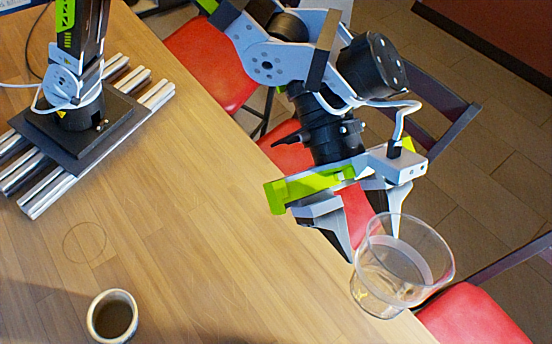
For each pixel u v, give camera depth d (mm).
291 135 387
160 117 760
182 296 542
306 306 543
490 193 1913
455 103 812
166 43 1361
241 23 369
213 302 539
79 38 491
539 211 1860
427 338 524
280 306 541
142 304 531
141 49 892
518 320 1516
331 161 390
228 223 620
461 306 826
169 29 2638
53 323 508
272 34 381
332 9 389
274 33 379
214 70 1271
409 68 873
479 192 1913
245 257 585
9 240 578
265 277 566
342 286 564
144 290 544
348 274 576
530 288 1604
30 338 495
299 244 604
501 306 1549
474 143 2127
